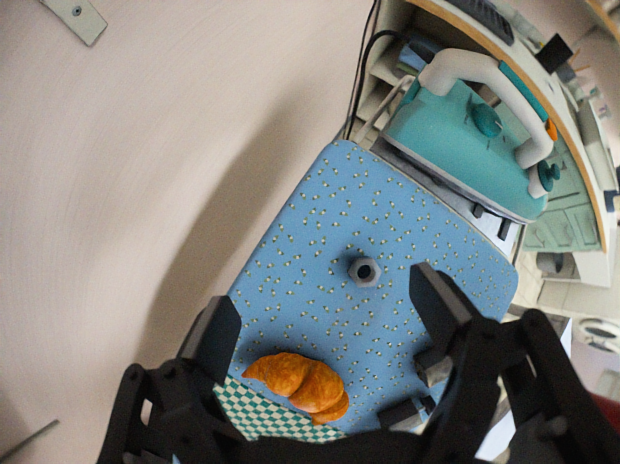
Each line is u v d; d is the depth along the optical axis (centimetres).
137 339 34.9
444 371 17.0
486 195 21.2
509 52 27.7
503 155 16.3
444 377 16.9
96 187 14.9
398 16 56.7
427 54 14.4
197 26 14.6
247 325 21.6
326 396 15.8
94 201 15.3
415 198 23.2
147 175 22.2
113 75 10.1
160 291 38.6
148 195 24.1
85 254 15.8
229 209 51.7
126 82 12.1
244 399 20.1
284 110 46.2
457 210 24.0
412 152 22.4
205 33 16.3
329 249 22.6
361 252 22.5
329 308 21.8
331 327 21.5
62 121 6.8
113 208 18.8
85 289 16.5
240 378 20.7
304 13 26.6
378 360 20.8
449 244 22.4
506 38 26.2
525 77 27.9
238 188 49.7
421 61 60.7
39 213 6.8
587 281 42.7
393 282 22.0
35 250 6.3
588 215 31.8
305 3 24.5
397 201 23.1
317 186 23.5
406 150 22.8
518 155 15.7
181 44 14.8
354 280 20.5
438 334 5.9
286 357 18.7
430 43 61.8
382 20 48.1
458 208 24.0
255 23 21.0
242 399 20.1
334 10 32.0
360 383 20.4
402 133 20.7
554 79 28.2
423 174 24.6
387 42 69.8
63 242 11.4
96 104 10.2
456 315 5.1
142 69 12.9
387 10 44.9
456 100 17.1
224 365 6.6
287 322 21.6
